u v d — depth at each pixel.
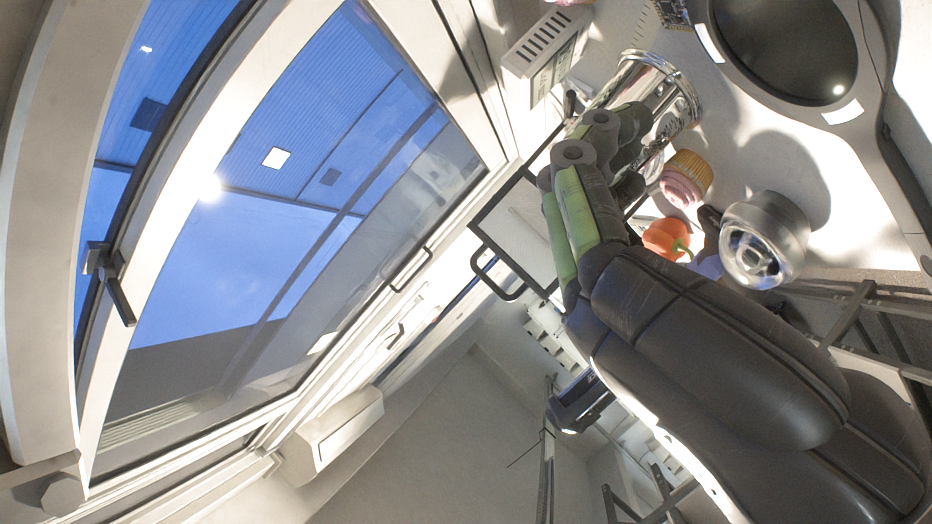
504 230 0.543
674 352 0.065
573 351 5.945
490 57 0.465
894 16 0.073
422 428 3.534
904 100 0.096
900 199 0.121
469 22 0.375
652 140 0.293
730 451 0.059
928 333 0.816
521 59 0.294
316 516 1.890
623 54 0.308
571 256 0.106
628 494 4.160
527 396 6.053
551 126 0.716
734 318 0.059
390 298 1.075
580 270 0.085
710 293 0.064
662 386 0.074
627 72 0.295
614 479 4.680
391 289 1.037
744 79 0.189
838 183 0.188
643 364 0.078
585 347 0.093
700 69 0.241
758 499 0.051
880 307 0.950
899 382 0.703
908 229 0.125
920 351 0.910
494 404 5.259
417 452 3.156
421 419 3.656
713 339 0.059
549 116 0.671
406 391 2.818
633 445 5.692
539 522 2.284
